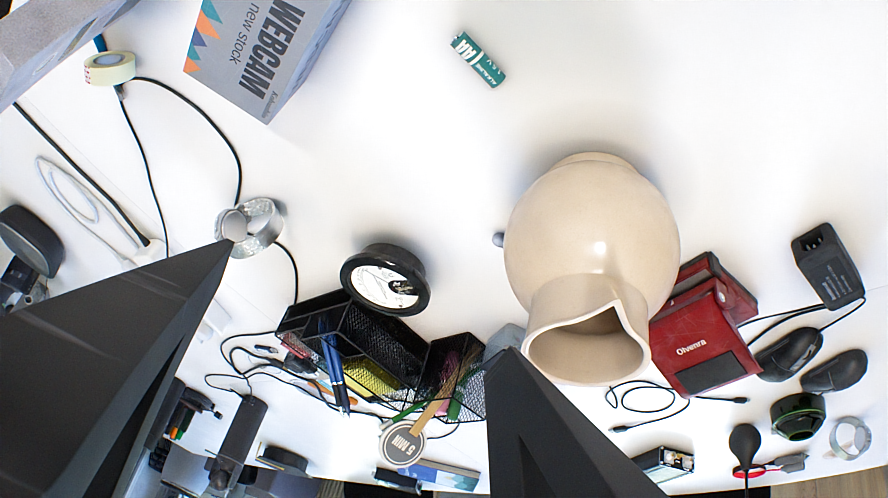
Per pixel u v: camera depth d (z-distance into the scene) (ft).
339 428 4.016
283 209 1.779
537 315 1.020
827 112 0.928
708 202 1.258
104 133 1.698
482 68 1.102
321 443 4.629
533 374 0.294
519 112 1.224
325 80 1.292
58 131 1.808
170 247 2.299
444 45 1.130
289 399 3.774
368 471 5.069
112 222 2.287
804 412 1.878
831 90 0.883
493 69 1.107
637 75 1.049
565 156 1.290
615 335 1.161
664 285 1.033
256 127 1.490
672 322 1.434
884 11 0.687
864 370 1.563
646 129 1.151
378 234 1.749
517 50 1.091
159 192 1.909
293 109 1.399
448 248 1.710
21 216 2.442
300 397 3.648
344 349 2.073
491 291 1.836
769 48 0.878
